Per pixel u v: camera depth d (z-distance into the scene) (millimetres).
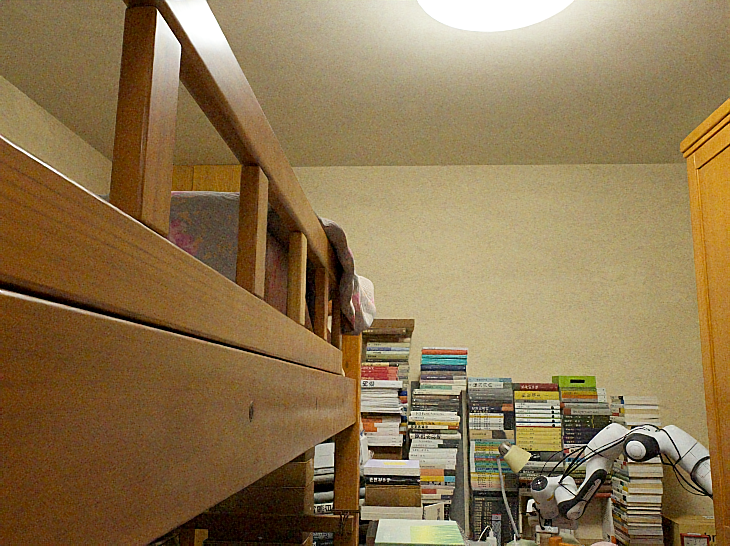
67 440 288
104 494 323
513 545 2810
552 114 2925
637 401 2912
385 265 3521
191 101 2845
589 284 3433
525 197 3538
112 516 332
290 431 843
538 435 3164
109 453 329
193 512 459
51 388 275
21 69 2580
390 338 3294
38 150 2900
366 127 3098
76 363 296
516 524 3097
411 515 1988
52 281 279
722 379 2024
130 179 378
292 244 954
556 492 2652
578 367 3360
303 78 2621
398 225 3556
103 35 2323
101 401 320
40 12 2186
